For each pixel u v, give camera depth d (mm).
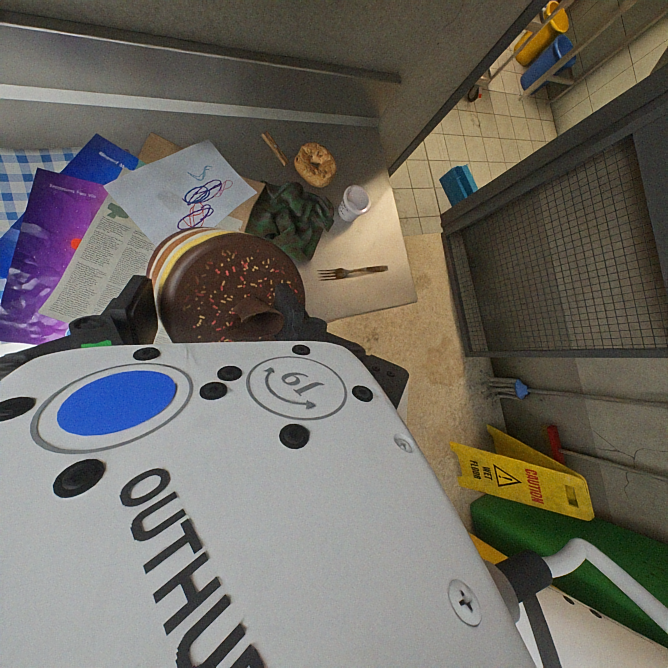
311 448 54
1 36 353
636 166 1100
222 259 136
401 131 742
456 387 1777
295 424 58
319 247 578
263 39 445
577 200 1292
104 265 435
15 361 77
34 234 412
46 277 413
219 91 492
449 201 1887
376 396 79
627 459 1324
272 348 88
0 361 76
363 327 1572
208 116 519
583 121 1099
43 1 346
